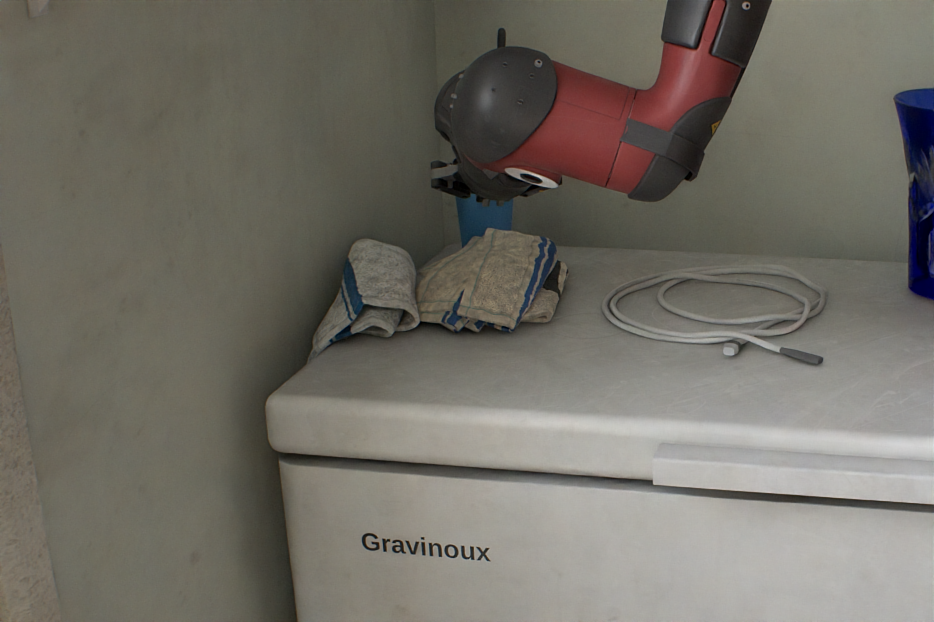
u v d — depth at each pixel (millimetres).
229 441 1400
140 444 1235
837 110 1828
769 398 1363
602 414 1329
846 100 1821
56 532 1112
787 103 1835
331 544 1414
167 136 1242
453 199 1951
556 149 1228
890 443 1282
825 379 1408
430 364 1446
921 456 1278
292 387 1390
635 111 1228
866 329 1540
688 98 1224
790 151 1856
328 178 1587
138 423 1229
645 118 1226
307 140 1526
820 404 1350
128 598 1226
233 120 1360
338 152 1608
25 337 1056
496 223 1687
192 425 1325
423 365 1443
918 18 1772
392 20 1730
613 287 1672
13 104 1015
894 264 1757
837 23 1790
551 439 1331
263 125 1423
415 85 1823
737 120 1853
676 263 1759
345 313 1510
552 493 1354
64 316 1106
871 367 1437
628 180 1246
